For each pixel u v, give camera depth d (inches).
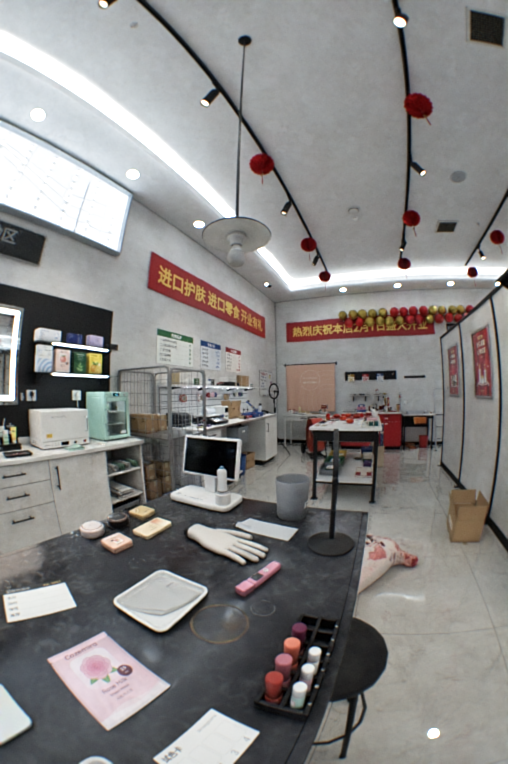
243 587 17.16
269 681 6.89
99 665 7.81
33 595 11.68
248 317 211.73
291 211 130.47
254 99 58.49
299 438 255.88
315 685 7.53
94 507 66.23
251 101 59.40
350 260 186.72
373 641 17.35
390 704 17.54
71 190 69.84
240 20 26.01
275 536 26.57
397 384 219.76
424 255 163.30
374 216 127.66
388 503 101.27
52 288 71.53
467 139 56.08
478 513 58.04
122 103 51.45
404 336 217.51
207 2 18.47
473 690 13.33
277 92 55.17
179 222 126.18
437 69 30.91
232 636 12.36
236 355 192.95
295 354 259.72
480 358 84.04
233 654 10.76
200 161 89.99
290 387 257.97
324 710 6.24
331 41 31.89
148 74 41.97
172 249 128.91
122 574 17.83
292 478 34.20
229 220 27.46
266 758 3.54
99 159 70.36
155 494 97.59
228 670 9.43
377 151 78.73
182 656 10.20
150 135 70.46
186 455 40.16
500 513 57.58
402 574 53.27
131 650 9.87
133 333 107.89
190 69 43.26
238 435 135.87
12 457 46.76
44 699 3.89
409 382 215.26
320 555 22.26
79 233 77.78
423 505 93.08
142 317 112.48
